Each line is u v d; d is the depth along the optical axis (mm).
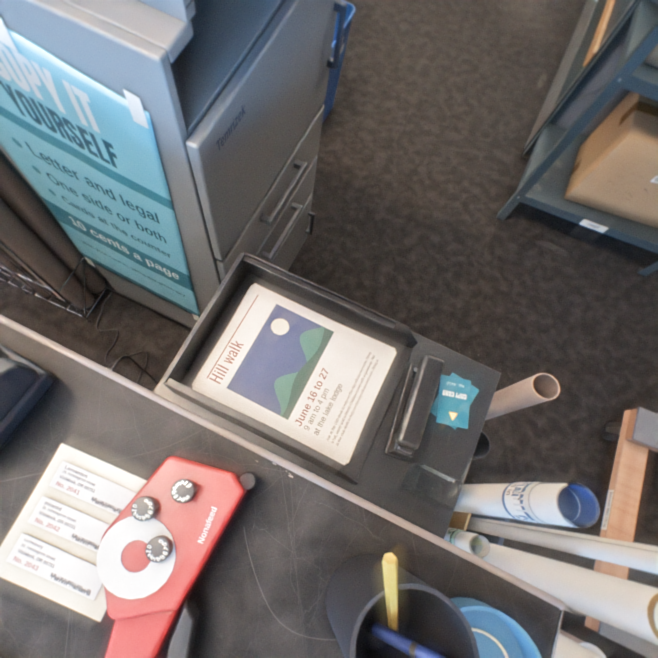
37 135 628
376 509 301
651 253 1480
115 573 245
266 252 945
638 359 1356
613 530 1068
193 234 688
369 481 515
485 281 1422
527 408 1290
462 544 576
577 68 1409
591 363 1345
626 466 1120
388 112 1634
